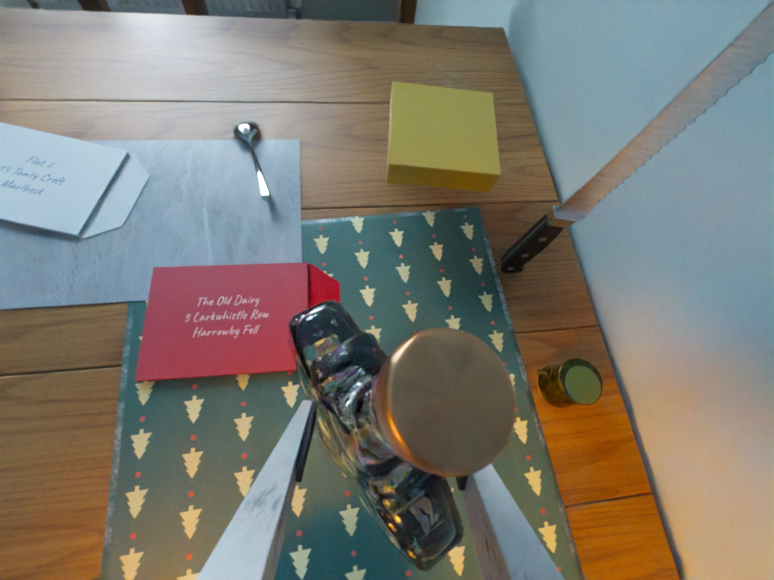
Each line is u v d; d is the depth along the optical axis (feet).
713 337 0.986
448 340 0.243
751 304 0.889
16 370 1.078
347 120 1.565
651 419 1.207
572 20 1.471
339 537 1.010
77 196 1.277
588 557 1.056
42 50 1.529
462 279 1.343
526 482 1.112
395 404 0.219
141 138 1.421
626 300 1.282
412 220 1.414
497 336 1.275
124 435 1.045
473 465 0.216
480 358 0.244
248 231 1.318
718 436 0.990
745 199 0.888
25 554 0.926
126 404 1.075
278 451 0.372
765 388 0.871
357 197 1.427
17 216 1.227
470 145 1.232
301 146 1.489
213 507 1.004
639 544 1.083
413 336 0.242
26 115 1.404
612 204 1.319
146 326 1.141
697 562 1.075
